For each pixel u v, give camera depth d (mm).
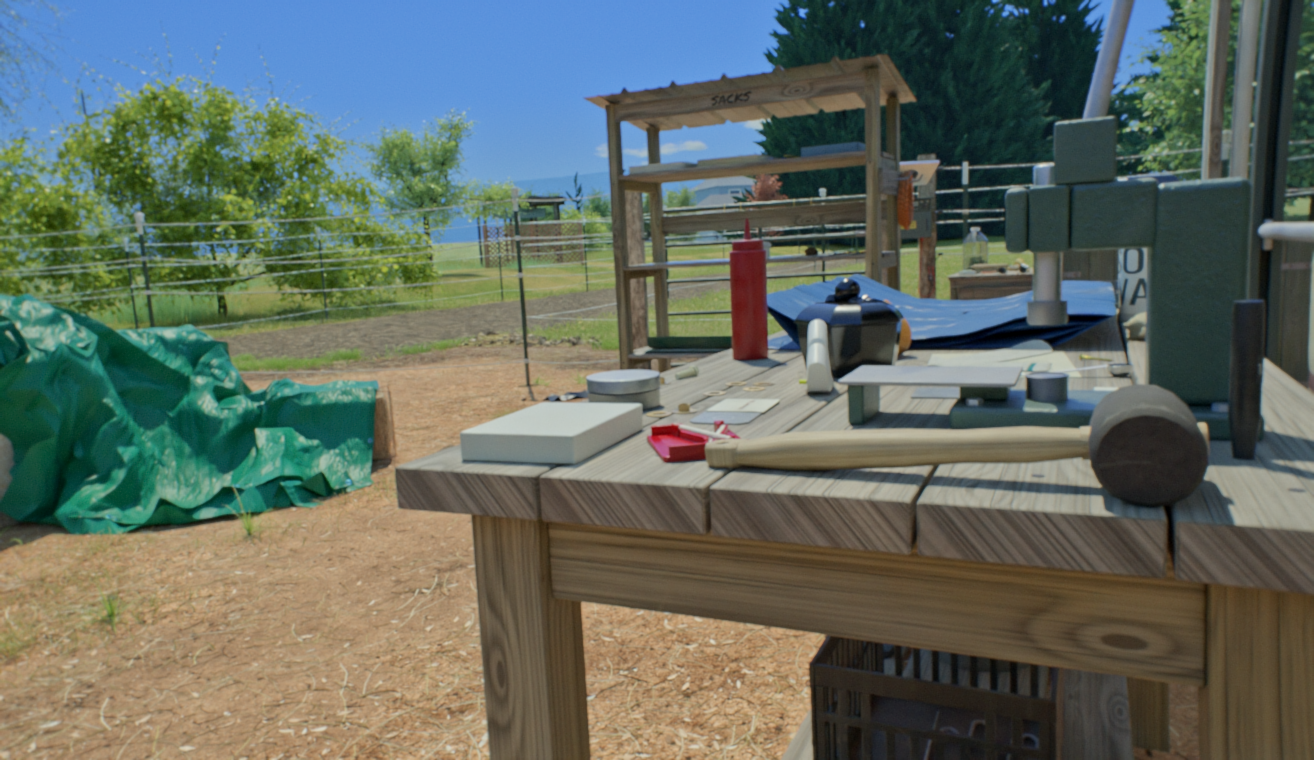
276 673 2408
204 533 3729
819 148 3903
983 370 869
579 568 807
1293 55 2586
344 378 8548
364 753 1994
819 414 926
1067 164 768
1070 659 646
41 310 4190
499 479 749
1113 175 756
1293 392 915
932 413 901
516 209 7237
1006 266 5399
